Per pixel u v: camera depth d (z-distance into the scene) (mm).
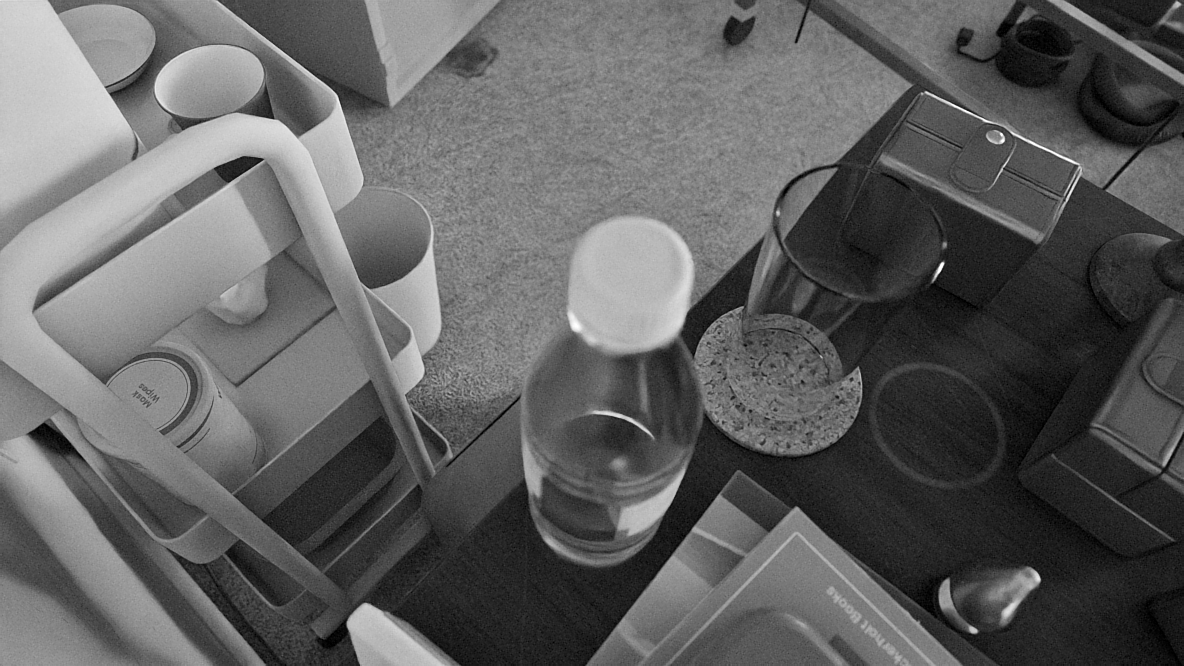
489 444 865
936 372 420
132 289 422
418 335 1156
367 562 1058
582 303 196
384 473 906
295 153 423
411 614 346
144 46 570
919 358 424
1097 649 352
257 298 756
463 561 359
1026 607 316
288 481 685
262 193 453
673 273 194
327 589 853
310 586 814
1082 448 342
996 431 404
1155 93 1598
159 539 609
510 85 1525
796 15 1670
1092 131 1534
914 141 408
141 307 435
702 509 376
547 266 1315
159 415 578
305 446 670
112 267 404
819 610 306
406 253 1185
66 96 351
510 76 1538
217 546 659
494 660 338
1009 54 1564
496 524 368
